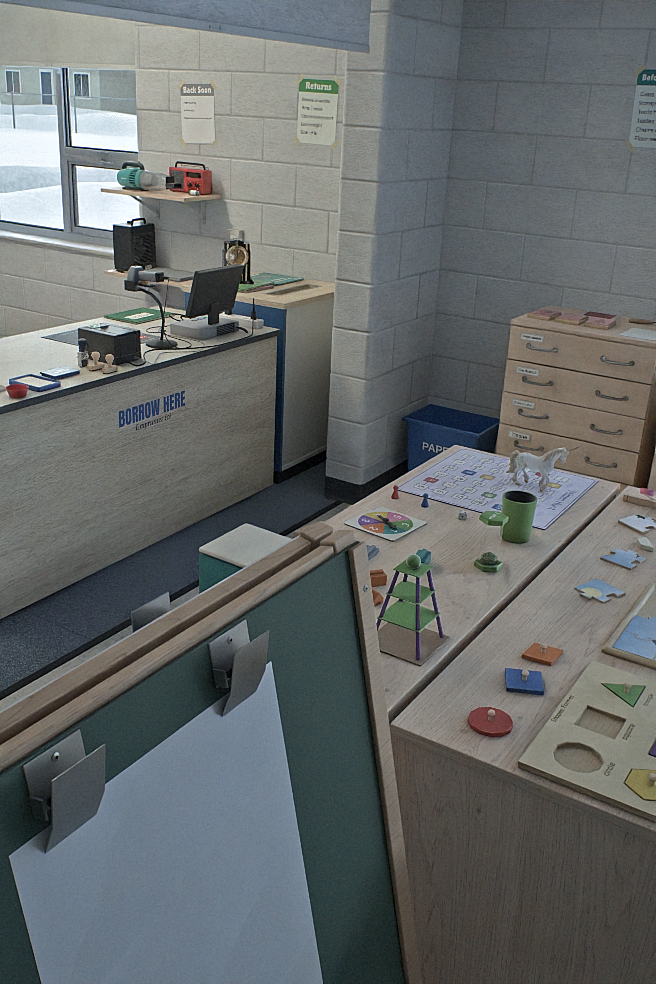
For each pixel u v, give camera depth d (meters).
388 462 4.414
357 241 3.887
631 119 3.757
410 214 4.023
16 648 3.058
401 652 1.432
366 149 3.746
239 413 4.031
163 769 0.774
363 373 4.058
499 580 1.675
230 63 4.652
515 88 3.960
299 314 4.273
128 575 3.558
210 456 3.931
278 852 0.913
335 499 4.329
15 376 3.252
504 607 1.646
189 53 4.761
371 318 3.967
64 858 0.691
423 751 1.262
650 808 1.124
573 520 1.940
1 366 3.360
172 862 0.788
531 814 1.198
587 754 1.223
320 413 4.636
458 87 4.087
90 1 2.360
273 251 4.840
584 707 1.309
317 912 0.975
